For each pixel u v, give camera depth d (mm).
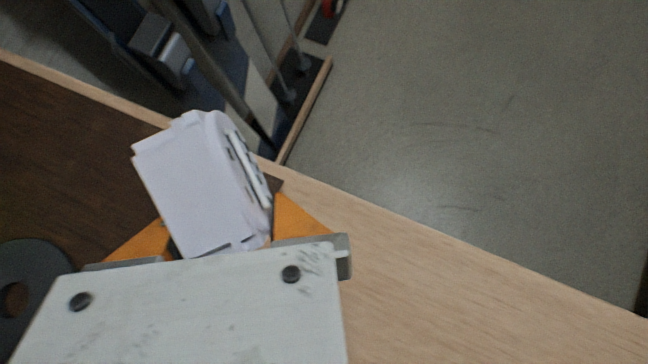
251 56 1058
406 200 1148
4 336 272
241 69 816
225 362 90
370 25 1297
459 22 1281
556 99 1198
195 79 611
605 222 1101
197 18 616
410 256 282
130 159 308
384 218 289
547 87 1209
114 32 498
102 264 136
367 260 283
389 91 1235
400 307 274
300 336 93
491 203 1132
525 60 1235
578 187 1129
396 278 279
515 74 1225
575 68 1219
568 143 1162
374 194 1158
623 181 1126
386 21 1297
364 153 1191
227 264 113
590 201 1118
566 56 1230
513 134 1179
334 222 291
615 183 1126
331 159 1192
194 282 109
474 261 278
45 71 336
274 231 146
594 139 1161
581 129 1170
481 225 1119
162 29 519
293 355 90
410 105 1220
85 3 447
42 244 289
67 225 298
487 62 1241
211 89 744
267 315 99
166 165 137
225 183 136
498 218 1121
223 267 112
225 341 94
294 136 1169
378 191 1160
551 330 265
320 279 106
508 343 264
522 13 1276
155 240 147
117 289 109
